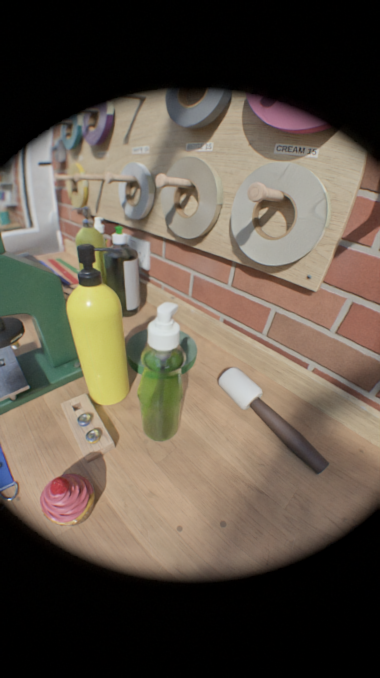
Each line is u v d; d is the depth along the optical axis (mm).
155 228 560
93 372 329
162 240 583
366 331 332
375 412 349
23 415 342
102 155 594
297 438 331
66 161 792
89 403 357
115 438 335
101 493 268
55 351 393
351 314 339
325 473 315
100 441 307
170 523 249
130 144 502
